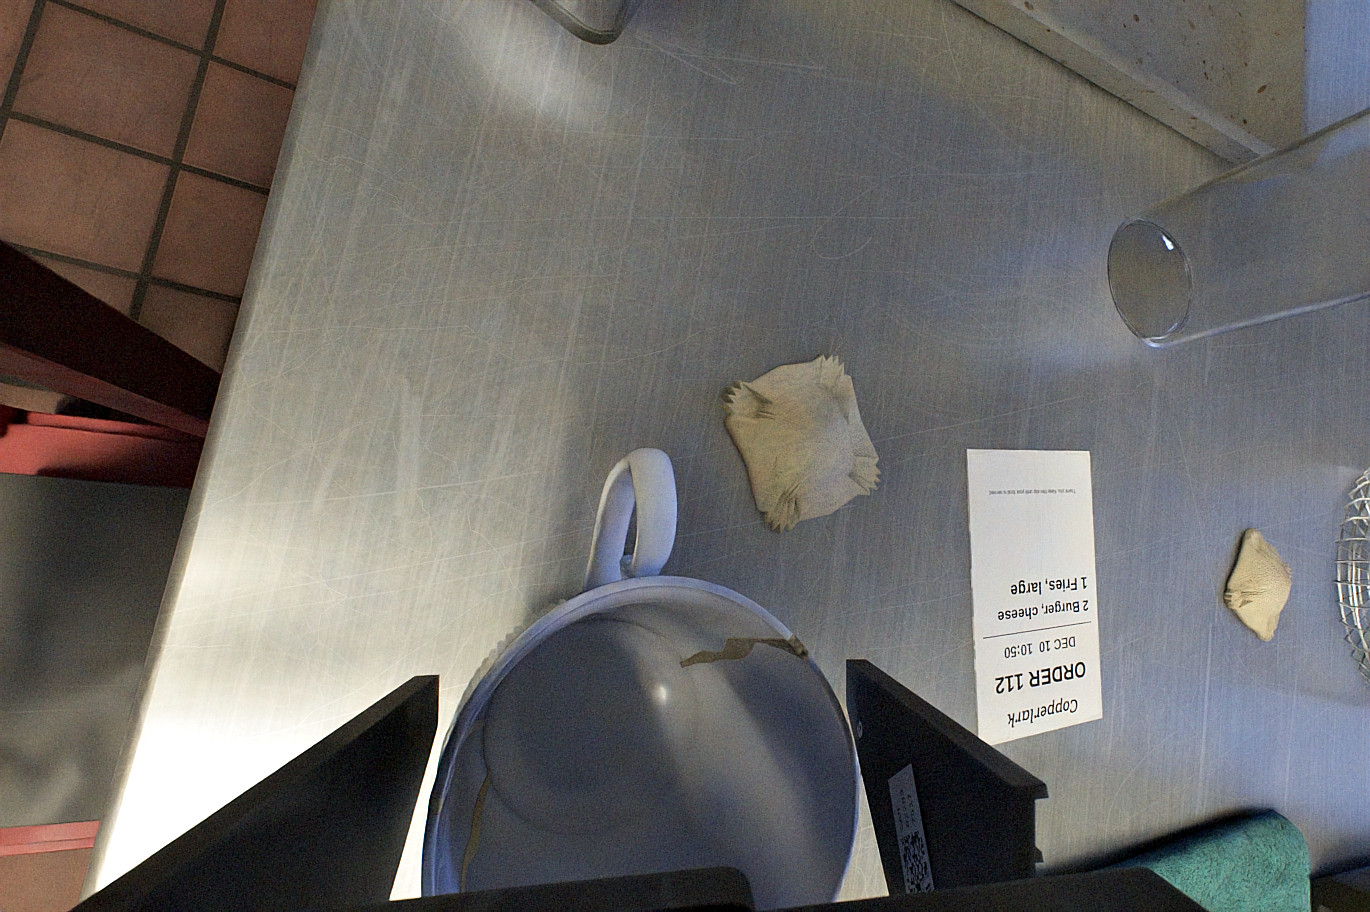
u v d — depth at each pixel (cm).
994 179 29.6
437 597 19.0
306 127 18.2
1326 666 39.1
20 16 81.5
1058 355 30.7
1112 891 6.2
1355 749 40.0
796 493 23.6
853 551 25.2
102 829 15.7
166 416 38.1
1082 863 29.5
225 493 17.0
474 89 20.2
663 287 22.5
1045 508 29.6
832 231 25.6
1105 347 32.2
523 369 20.4
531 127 20.9
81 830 69.0
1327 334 41.4
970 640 27.4
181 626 16.4
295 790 8.0
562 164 21.2
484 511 19.6
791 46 25.3
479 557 19.5
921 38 28.2
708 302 23.2
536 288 20.7
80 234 82.7
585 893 6.7
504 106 20.5
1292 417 39.1
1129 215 33.6
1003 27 29.9
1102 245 32.5
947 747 9.9
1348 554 40.4
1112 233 32.9
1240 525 36.2
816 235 25.3
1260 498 37.2
